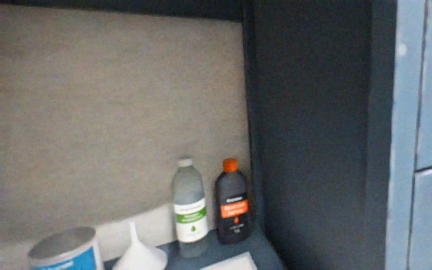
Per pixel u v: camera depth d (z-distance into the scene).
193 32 0.689
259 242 0.698
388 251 0.292
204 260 0.635
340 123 0.387
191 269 0.606
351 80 0.353
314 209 0.493
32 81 0.554
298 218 0.567
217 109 0.751
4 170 0.555
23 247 0.590
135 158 0.670
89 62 0.595
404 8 0.243
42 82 0.562
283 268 0.602
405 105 0.266
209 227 0.796
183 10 0.614
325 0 0.387
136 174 0.677
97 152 0.629
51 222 0.607
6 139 0.549
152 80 0.660
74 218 0.627
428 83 0.278
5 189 0.560
